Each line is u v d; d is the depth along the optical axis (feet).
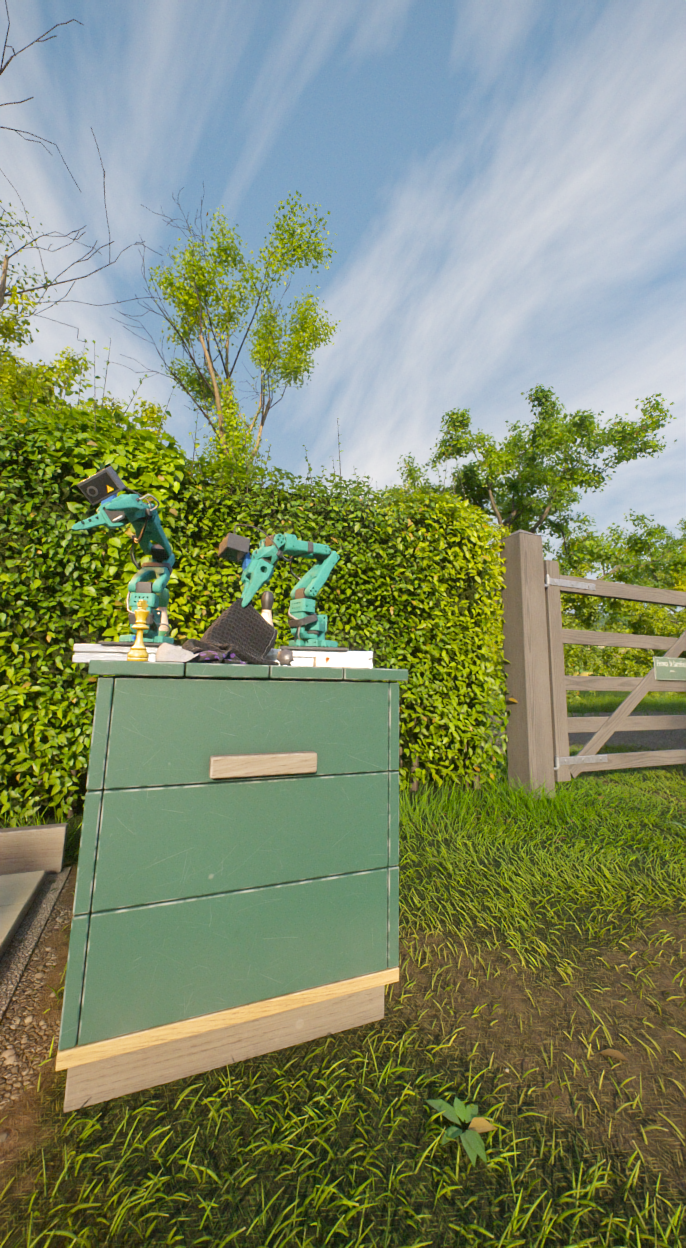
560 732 7.104
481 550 7.913
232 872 2.067
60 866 3.897
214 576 5.923
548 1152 1.695
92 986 1.811
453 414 45.054
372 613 6.623
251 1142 1.706
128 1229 1.432
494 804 5.936
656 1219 1.446
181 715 2.078
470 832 5.072
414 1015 2.366
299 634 3.120
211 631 2.661
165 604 4.023
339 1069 2.031
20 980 2.562
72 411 5.870
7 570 5.277
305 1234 1.430
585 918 3.371
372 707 2.448
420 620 7.194
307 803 2.241
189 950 1.958
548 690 6.995
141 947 1.893
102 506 2.656
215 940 2.001
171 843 1.989
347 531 6.968
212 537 6.552
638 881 3.936
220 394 39.596
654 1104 1.897
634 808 6.097
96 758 1.927
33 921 3.140
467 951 2.885
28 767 5.228
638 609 36.613
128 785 1.958
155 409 15.495
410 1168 1.629
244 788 2.138
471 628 7.569
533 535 7.342
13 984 2.510
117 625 5.249
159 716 2.043
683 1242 1.431
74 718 5.122
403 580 6.737
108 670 1.956
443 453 47.162
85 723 5.547
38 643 5.202
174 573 5.605
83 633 5.425
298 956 2.124
